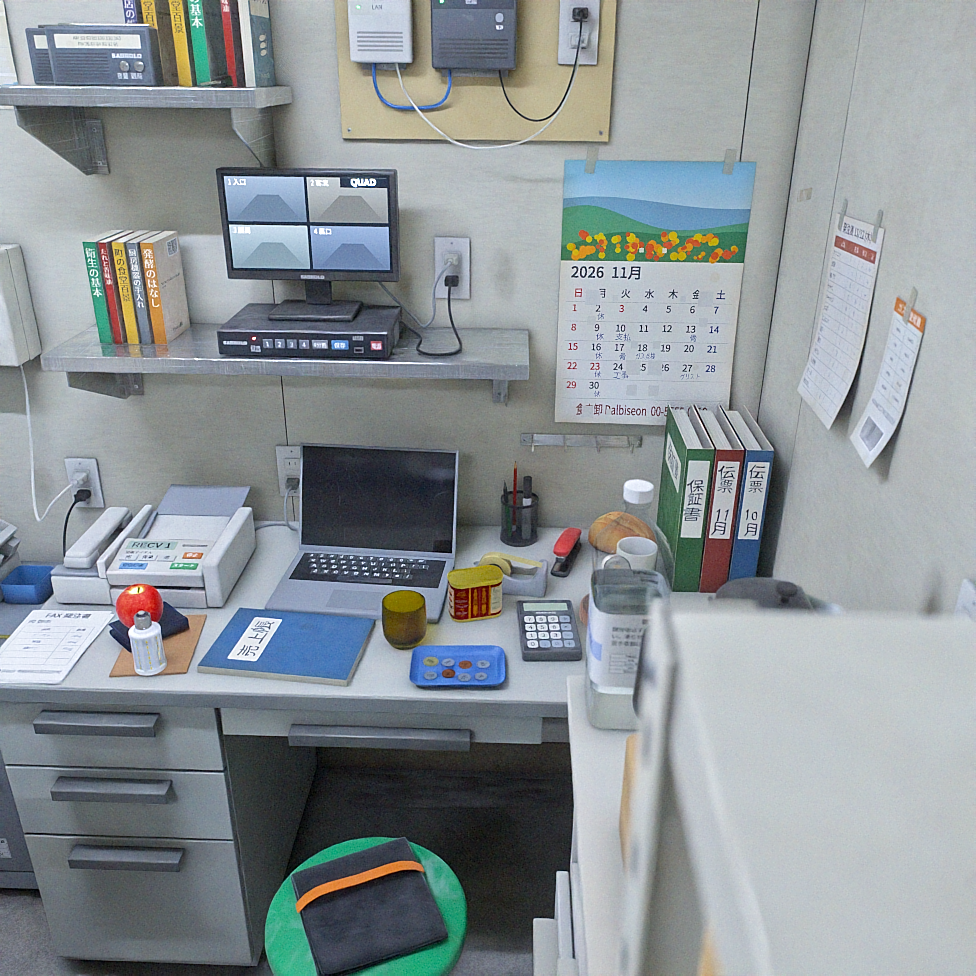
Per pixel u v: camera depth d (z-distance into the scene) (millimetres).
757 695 239
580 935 1205
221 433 1967
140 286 1667
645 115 1671
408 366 1626
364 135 1692
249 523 1857
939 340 1092
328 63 1653
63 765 1566
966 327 1027
